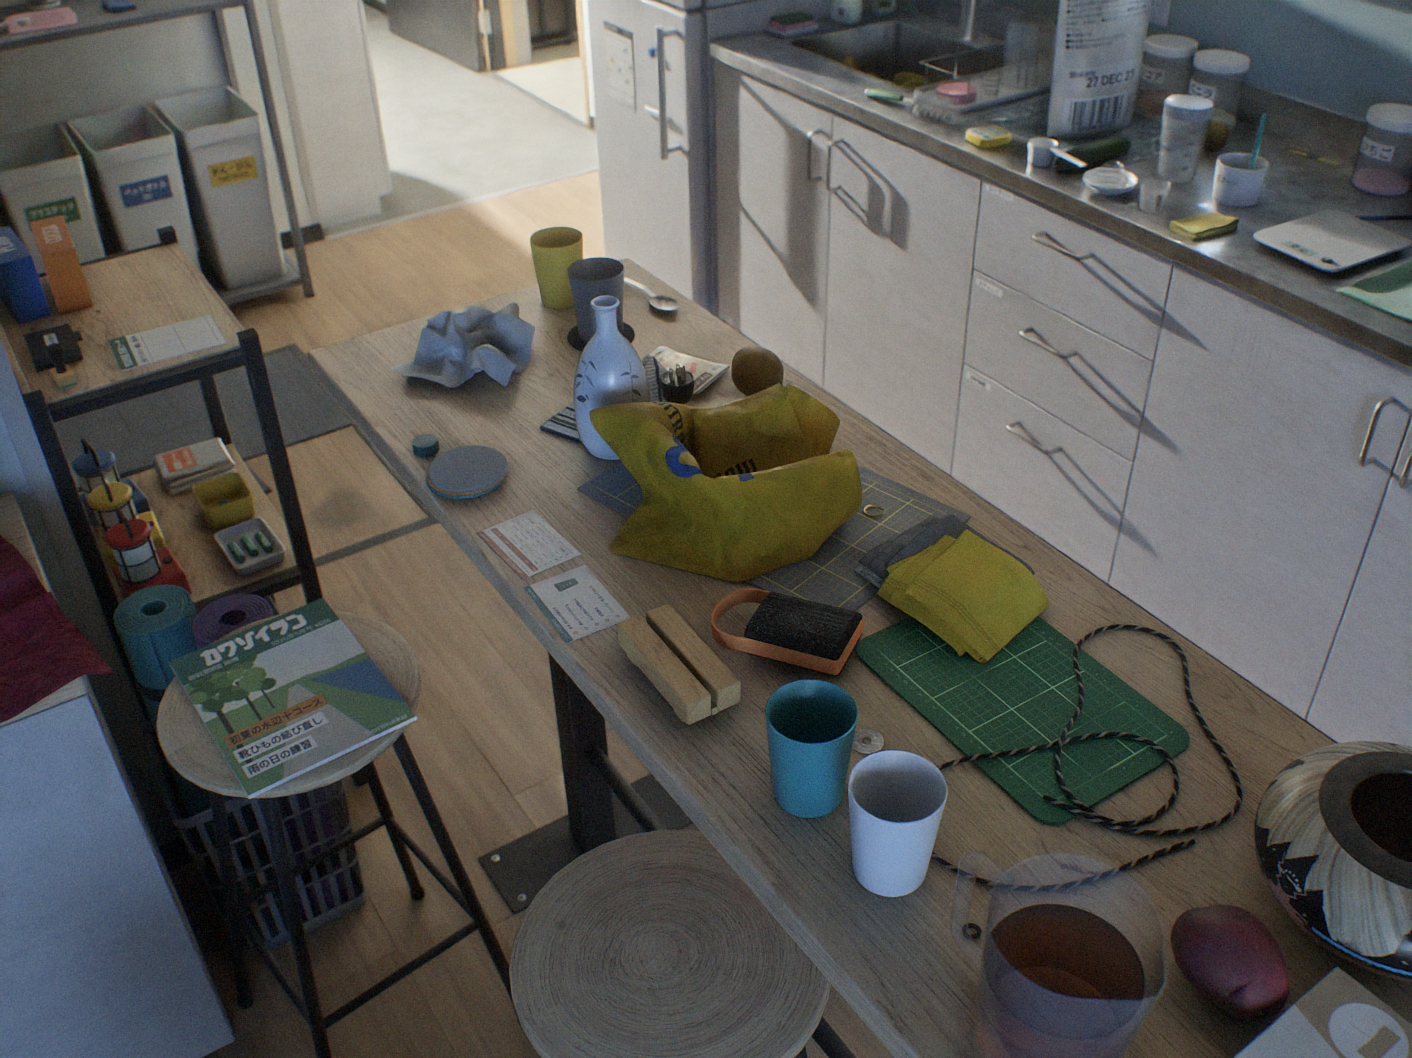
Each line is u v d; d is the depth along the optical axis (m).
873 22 3.293
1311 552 2.196
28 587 1.559
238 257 3.851
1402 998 0.918
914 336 2.918
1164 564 2.503
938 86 2.798
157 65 3.788
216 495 2.223
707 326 1.764
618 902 1.332
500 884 2.183
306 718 1.546
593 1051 1.196
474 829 2.288
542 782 2.375
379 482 3.170
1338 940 0.900
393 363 1.699
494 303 1.833
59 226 1.971
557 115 5.300
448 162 4.898
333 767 1.490
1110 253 2.348
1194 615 2.481
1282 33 2.535
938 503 1.418
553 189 4.657
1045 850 1.037
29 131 3.646
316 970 2.057
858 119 2.801
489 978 2.042
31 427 1.720
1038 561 1.338
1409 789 1.033
